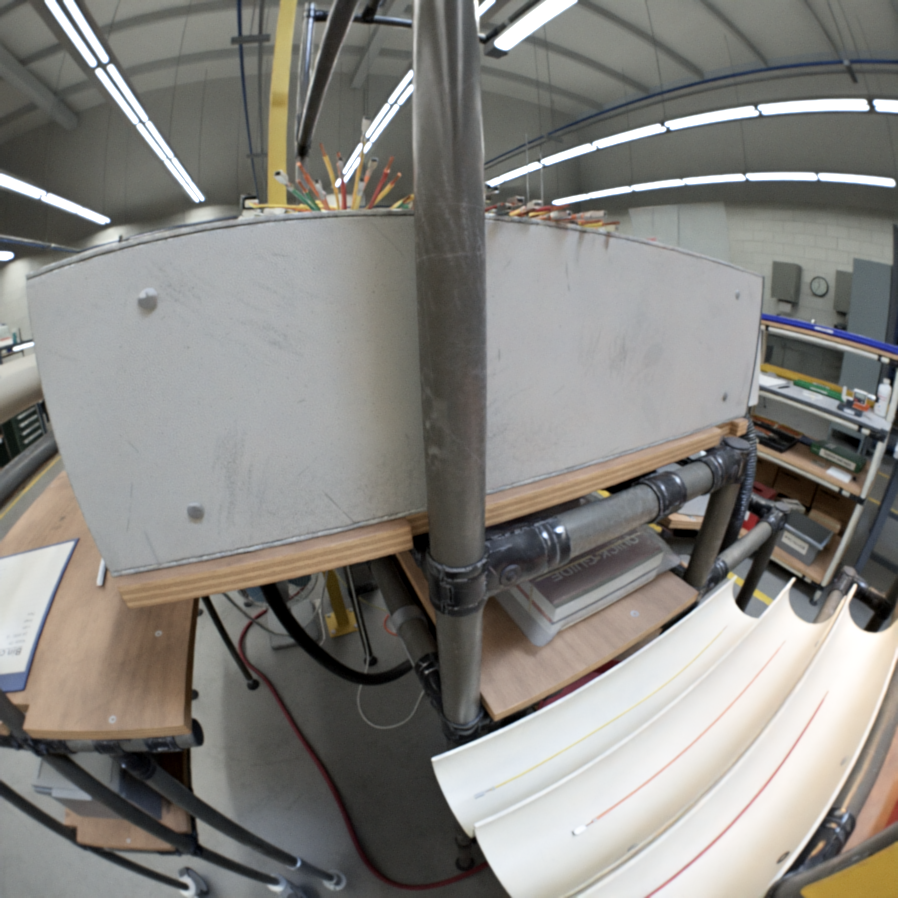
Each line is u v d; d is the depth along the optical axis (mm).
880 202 2647
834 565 1149
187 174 3855
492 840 168
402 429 181
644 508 241
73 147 3565
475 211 129
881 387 1037
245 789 754
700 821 134
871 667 176
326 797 782
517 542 203
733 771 139
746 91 3803
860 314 2382
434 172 120
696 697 246
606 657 285
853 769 92
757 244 4928
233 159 5312
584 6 3126
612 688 313
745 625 362
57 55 1584
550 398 212
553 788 180
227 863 344
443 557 184
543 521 219
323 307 147
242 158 5379
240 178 5525
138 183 4629
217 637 1310
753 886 68
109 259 101
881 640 195
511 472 218
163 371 127
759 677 258
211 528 156
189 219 5339
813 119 3009
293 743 939
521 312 187
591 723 291
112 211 4580
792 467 1347
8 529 1712
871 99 987
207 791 711
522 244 174
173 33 2645
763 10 1932
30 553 367
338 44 302
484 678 274
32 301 88
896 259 1808
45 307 92
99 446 121
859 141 2485
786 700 172
